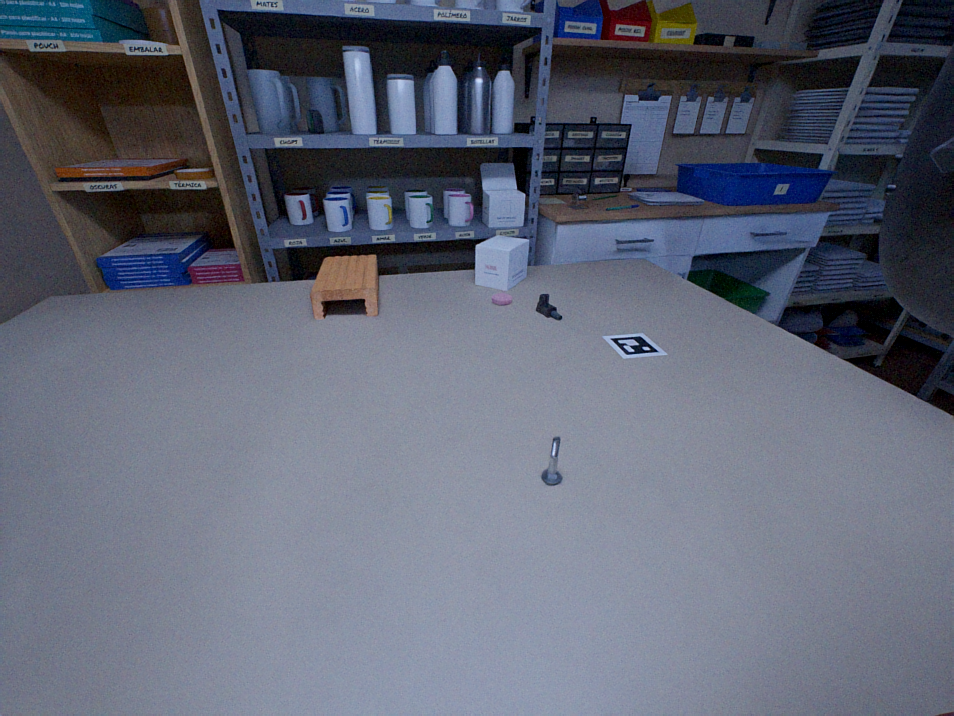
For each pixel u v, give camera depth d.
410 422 0.604
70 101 1.197
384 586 0.393
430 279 1.137
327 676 0.329
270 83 1.125
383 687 0.323
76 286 1.582
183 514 0.462
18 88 1.019
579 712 0.311
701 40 1.432
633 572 0.407
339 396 0.658
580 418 0.615
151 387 0.676
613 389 0.682
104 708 0.310
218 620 0.365
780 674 0.333
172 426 0.592
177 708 0.311
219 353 0.774
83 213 1.202
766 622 0.368
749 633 0.360
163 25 1.095
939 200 0.195
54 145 1.118
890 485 0.507
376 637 0.354
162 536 0.437
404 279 1.135
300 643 0.350
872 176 2.144
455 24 1.254
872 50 1.401
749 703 0.316
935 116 0.203
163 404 0.636
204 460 0.534
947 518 0.466
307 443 0.563
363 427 0.593
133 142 1.388
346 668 0.334
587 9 1.403
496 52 1.515
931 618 0.372
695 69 1.696
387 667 0.335
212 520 0.455
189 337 0.828
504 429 0.592
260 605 0.377
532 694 0.320
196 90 1.057
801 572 0.409
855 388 0.691
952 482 0.512
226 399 0.649
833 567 0.413
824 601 0.384
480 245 1.052
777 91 1.817
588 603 0.381
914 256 0.209
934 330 2.155
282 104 1.126
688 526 0.454
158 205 1.491
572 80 1.616
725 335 0.857
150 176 1.144
